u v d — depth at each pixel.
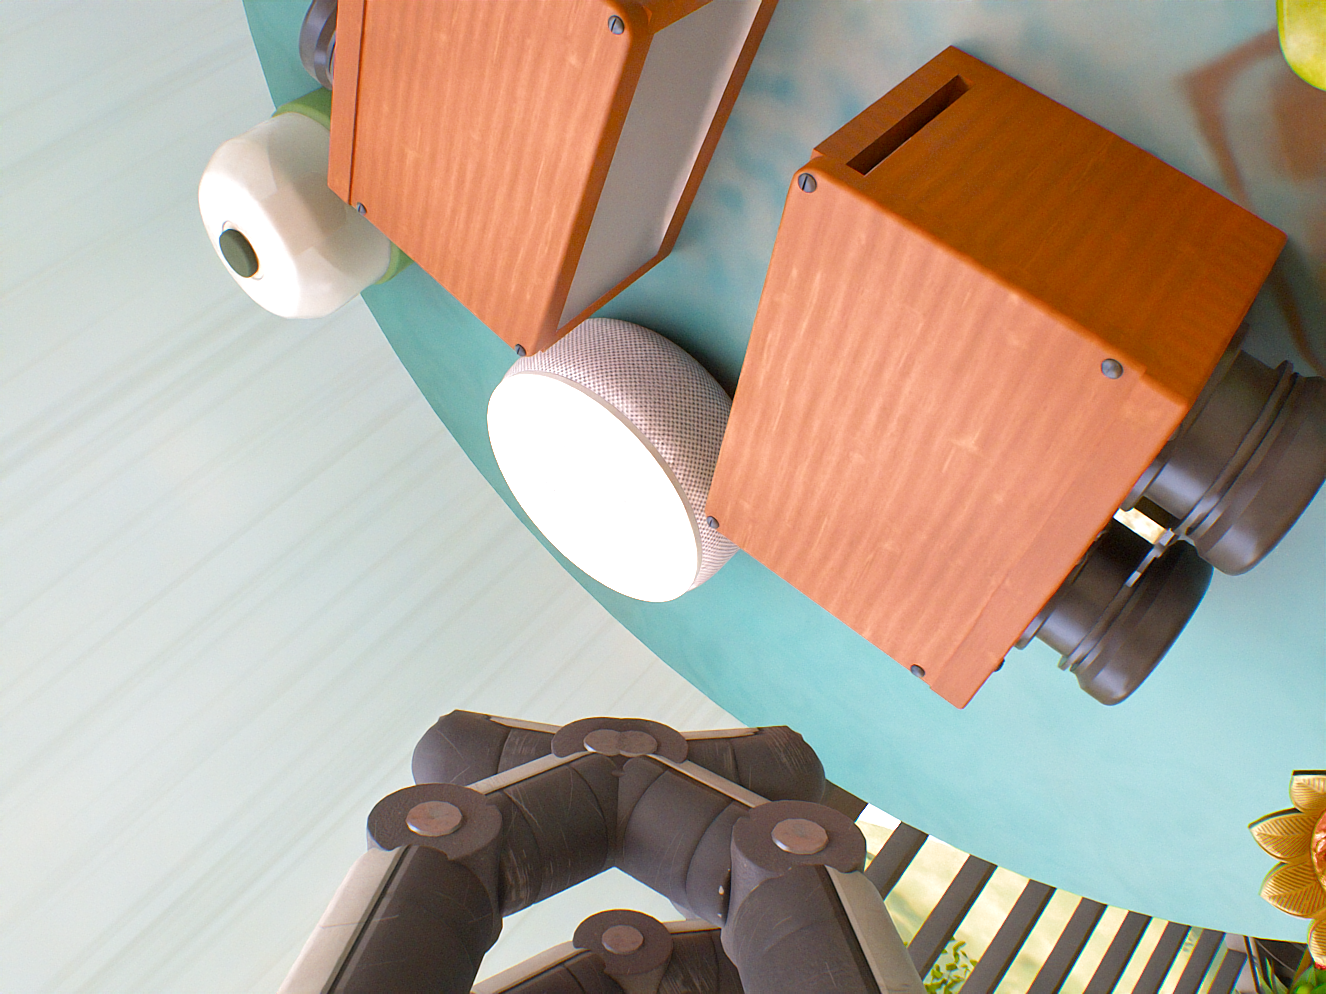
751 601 0.438
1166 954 1.173
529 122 0.254
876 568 0.267
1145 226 0.211
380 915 0.123
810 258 0.223
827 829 0.144
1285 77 0.199
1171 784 0.338
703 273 0.346
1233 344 0.204
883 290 0.215
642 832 0.151
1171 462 0.210
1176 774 0.333
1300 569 0.261
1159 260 0.205
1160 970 1.160
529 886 0.145
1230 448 0.203
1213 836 0.338
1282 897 0.232
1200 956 1.249
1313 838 0.224
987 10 0.233
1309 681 0.278
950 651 0.267
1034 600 0.236
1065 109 0.233
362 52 0.280
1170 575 0.245
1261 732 0.299
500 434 0.399
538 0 0.229
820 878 0.133
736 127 0.302
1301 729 0.289
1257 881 0.335
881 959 0.120
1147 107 0.222
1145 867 0.371
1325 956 0.232
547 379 0.357
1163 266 0.204
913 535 0.251
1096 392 0.195
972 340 0.208
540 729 0.169
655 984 0.170
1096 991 1.074
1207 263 0.207
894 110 0.225
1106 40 0.219
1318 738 0.286
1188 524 0.212
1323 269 0.215
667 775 0.156
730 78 0.280
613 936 0.175
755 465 0.275
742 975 0.130
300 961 0.117
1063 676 0.343
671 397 0.350
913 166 0.214
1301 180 0.208
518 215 0.278
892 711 0.419
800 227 0.220
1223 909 0.355
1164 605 0.242
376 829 0.140
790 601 0.421
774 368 0.250
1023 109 0.231
